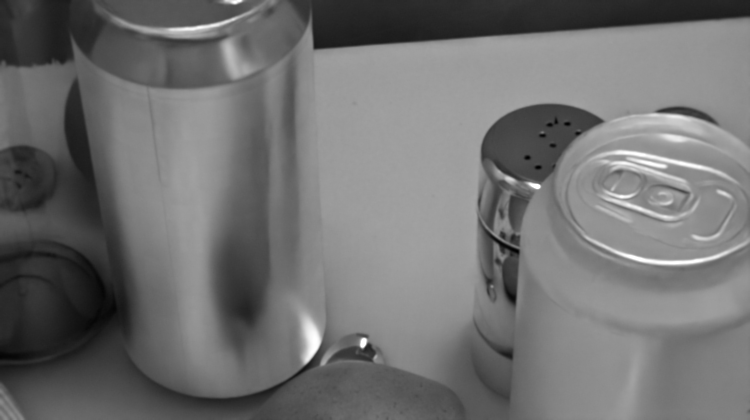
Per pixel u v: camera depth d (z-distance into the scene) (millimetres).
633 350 495
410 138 751
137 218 600
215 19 553
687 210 496
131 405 667
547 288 500
